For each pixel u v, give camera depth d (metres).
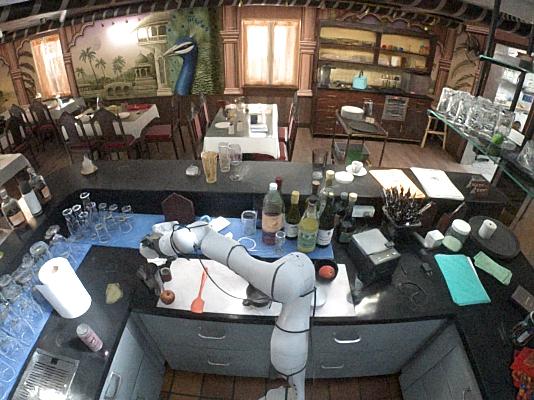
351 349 1.237
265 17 3.989
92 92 4.806
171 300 1.044
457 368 0.938
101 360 0.854
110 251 1.308
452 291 1.082
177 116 3.751
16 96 4.802
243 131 2.993
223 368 1.446
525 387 0.653
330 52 4.225
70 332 0.930
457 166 4.019
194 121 3.058
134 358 1.129
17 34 3.298
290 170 1.636
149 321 1.175
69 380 0.771
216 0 3.597
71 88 4.747
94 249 1.314
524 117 4.645
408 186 1.494
